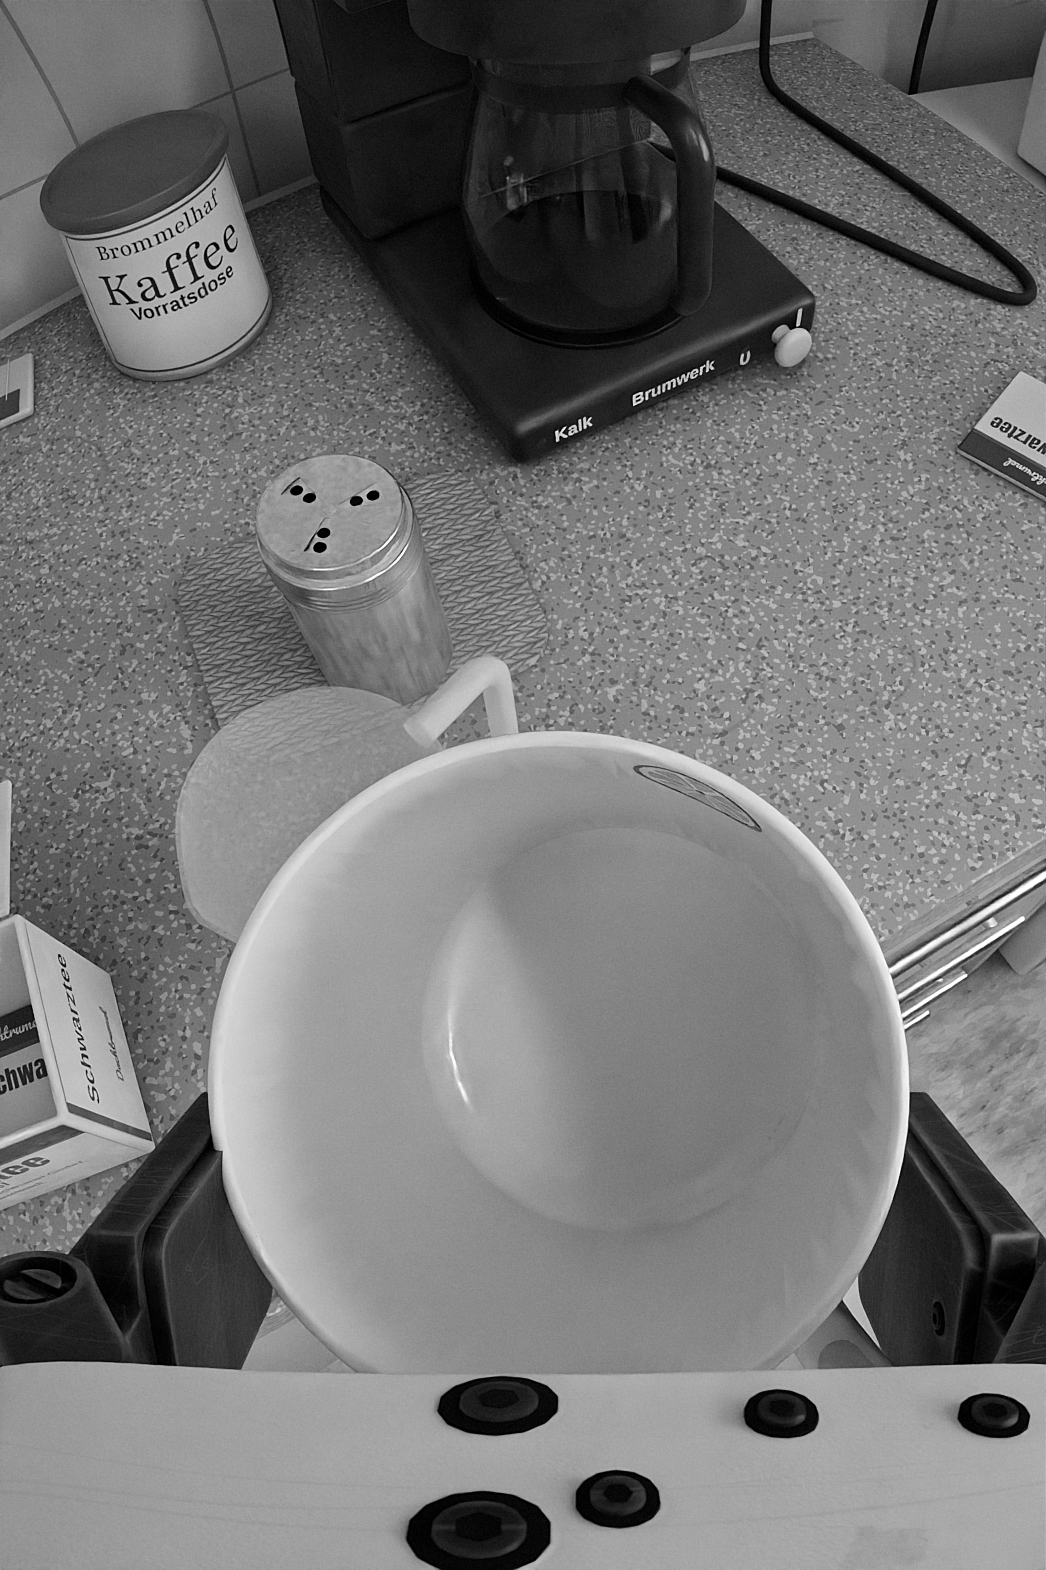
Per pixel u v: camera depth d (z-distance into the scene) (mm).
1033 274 628
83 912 471
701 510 556
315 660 517
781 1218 158
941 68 851
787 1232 150
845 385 589
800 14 725
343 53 465
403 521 425
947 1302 113
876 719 507
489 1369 131
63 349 612
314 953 146
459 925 202
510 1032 203
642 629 528
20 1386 69
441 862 170
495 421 546
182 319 558
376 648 461
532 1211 194
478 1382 76
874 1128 128
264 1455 65
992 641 524
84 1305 93
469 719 508
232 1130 126
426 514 550
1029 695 512
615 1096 200
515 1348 139
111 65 514
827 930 146
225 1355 122
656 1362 132
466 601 530
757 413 581
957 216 639
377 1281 139
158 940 466
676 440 574
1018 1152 1309
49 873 479
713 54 730
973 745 502
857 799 491
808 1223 144
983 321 610
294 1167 139
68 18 492
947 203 655
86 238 492
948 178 667
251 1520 57
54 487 567
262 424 580
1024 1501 61
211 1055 125
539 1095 201
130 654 523
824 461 568
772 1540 58
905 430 576
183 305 551
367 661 468
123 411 587
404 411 583
